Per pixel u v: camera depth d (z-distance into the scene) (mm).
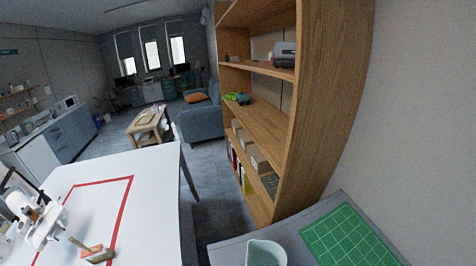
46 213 222
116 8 1923
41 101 1194
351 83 339
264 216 1044
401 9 166
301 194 559
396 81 260
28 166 757
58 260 198
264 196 777
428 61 155
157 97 4402
